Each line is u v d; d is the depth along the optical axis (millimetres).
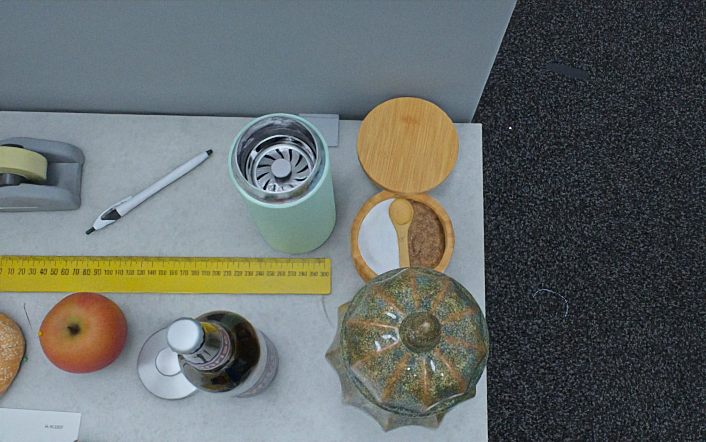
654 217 1442
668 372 1362
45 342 575
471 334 431
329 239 662
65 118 691
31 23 542
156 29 546
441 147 632
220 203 670
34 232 661
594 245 1426
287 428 617
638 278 1409
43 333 577
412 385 422
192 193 672
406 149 631
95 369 589
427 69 598
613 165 1470
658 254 1422
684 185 1460
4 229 661
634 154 1477
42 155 645
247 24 536
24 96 670
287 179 546
